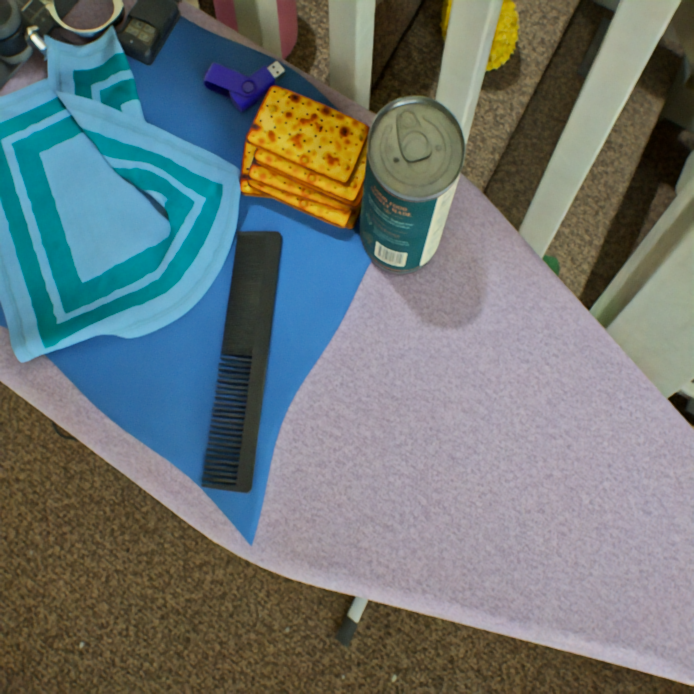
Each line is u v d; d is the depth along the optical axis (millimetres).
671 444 484
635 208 1525
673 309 573
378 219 472
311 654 1240
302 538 464
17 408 1387
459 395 495
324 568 458
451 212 543
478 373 501
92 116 552
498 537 464
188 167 554
